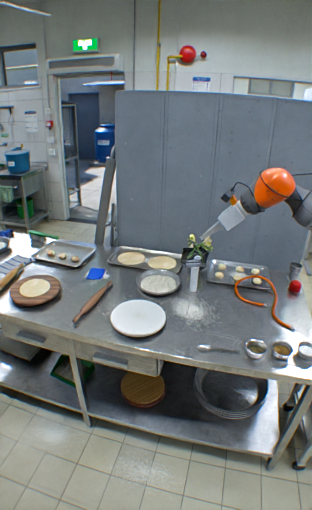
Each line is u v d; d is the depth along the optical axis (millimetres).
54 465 1457
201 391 1663
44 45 3449
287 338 1278
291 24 2775
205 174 1713
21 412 1732
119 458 1522
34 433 1615
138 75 3402
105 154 8034
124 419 1559
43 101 3823
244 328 1340
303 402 1154
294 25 2772
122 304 1422
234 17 2875
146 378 1746
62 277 1673
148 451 1569
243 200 1104
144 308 1401
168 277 1679
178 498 1342
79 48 3352
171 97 1563
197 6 2908
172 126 1634
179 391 1744
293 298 1551
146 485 1397
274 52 2938
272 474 1444
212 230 1212
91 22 3225
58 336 1335
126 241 2047
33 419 1698
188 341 1262
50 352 1976
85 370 1848
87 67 3315
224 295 1568
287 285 1663
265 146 1558
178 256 1917
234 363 1153
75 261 1821
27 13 3330
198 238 1905
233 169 1659
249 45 2968
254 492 1365
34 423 1674
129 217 1960
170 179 1778
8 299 1464
